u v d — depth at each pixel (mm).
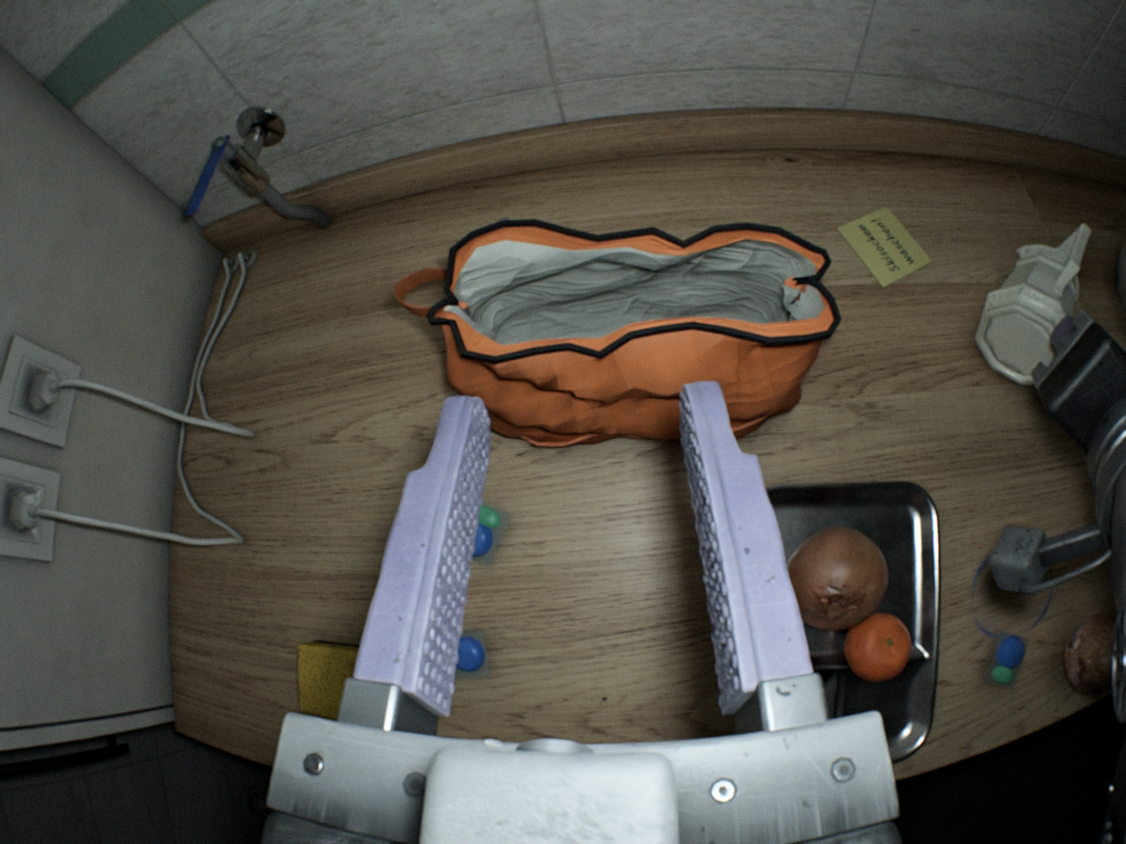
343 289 486
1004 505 319
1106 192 374
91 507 340
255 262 530
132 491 397
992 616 296
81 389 339
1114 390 127
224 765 825
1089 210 373
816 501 350
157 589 408
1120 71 226
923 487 339
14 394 254
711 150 461
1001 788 817
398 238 493
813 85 380
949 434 346
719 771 63
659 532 367
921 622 305
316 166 461
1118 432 119
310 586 398
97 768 498
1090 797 688
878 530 337
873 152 437
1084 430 142
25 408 266
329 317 479
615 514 377
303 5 276
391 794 64
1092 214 370
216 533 430
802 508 352
